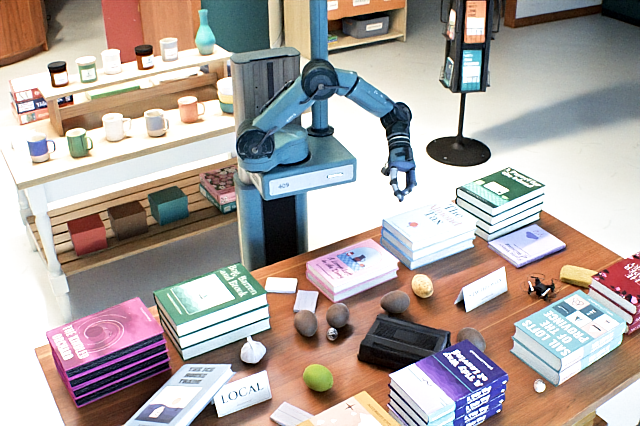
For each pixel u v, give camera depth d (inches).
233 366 65.54
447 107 196.70
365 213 147.32
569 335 63.54
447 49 160.84
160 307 67.88
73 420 59.29
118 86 126.77
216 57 122.57
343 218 145.68
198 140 112.92
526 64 229.61
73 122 117.79
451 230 79.34
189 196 136.59
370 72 221.73
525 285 75.89
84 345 60.92
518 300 73.65
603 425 86.04
